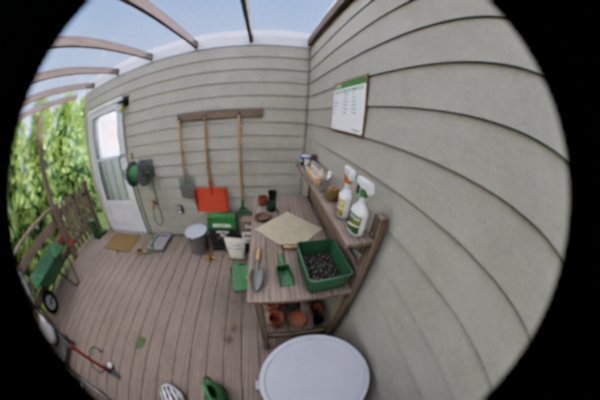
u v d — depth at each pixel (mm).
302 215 1400
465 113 243
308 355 597
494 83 124
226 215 1987
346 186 715
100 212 2704
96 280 1113
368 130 724
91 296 881
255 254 981
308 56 1539
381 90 580
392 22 367
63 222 1003
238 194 2156
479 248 226
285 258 967
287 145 1974
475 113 213
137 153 1698
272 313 1112
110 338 623
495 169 187
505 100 111
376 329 584
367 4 441
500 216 176
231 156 1941
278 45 1450
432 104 348
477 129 222
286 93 1712
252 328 1240
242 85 1613
